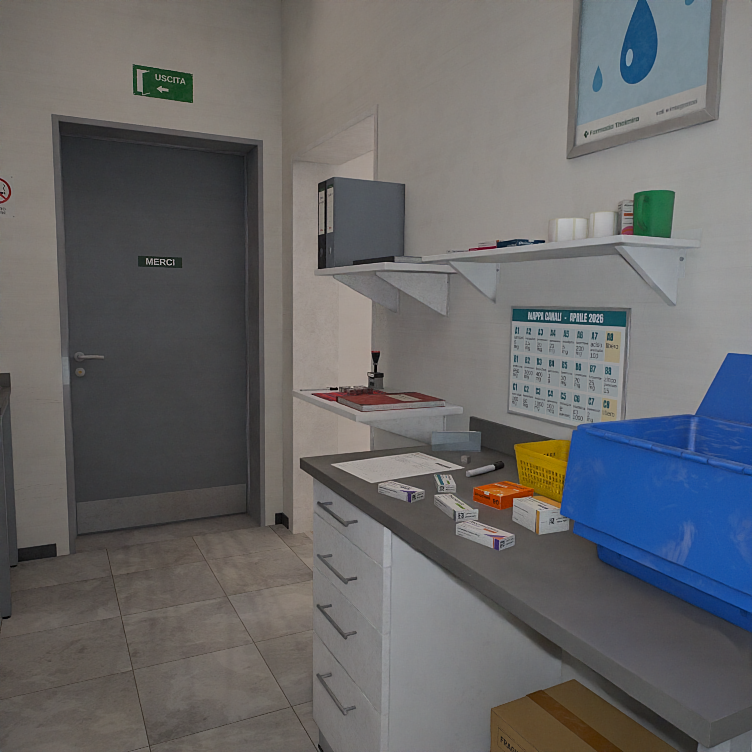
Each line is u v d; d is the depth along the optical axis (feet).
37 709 6.989
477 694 5.378
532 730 4.641
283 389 12.579
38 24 10.200
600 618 3.020
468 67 6.718
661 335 4.713
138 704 7.099
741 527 2.773
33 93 10.269
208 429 12.897
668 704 2.428
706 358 4.395
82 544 11.683
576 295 5.461
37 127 10.343
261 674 7.699
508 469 5.711
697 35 4.347
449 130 7.078
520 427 6.187
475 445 6.656
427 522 4.306
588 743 4.509
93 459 12.008
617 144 4.958
